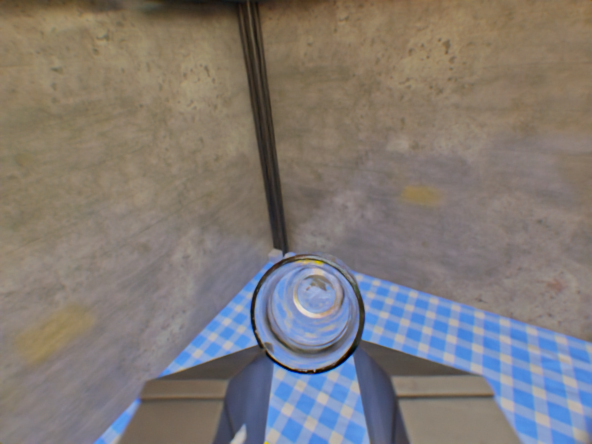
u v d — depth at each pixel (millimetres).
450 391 73
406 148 499
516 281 513
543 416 412
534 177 424
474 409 70
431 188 510
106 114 361
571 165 395
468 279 559
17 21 278
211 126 511
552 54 353
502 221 476
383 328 563
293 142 615
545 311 512
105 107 359
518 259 492
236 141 574
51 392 371
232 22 505
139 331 467
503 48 373
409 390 74
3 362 321
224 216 587
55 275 348
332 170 599
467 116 430
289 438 419
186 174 485
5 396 329
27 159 305
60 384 378
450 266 566
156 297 482
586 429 395
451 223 523
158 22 394
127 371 462
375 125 507
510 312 548
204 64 472
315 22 476
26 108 296
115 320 427
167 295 501
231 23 503
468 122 433
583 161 387
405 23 414
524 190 438
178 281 517
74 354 386
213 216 560
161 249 472
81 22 321
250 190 644
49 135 316
